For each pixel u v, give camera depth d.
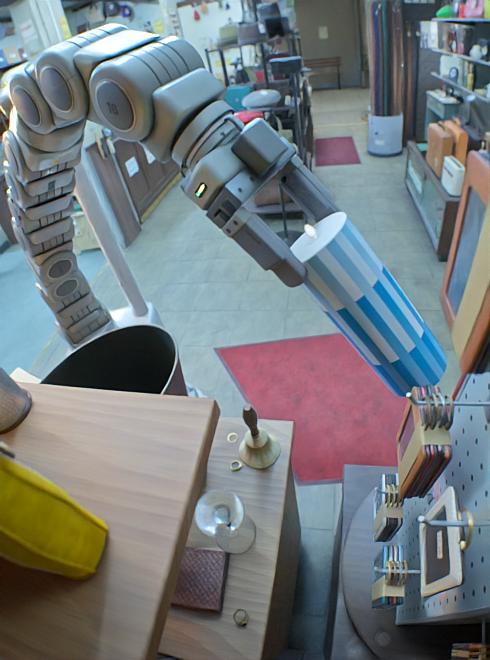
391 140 4.091
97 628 0.159
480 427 0.272
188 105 0.249
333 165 3.959
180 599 0.483
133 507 0.210
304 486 1.448
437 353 0.346
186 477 0.220
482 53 1.681
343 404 1.692
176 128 0.260
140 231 3.577
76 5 4.253
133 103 0.249
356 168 3.794
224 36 2.131
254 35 1.588
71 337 0.967
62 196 0.561
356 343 0.346
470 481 0.281
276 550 0.535
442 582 0.217
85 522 0.175
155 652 0.158
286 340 2.075
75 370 0.535
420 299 2.110
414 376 0.345
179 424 0.250
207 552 0.532
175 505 0.207
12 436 0.268
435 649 0.417
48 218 0.594
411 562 0.445
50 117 0.322
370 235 2.726
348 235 0.288
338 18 7.066
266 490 0.612
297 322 2.170
